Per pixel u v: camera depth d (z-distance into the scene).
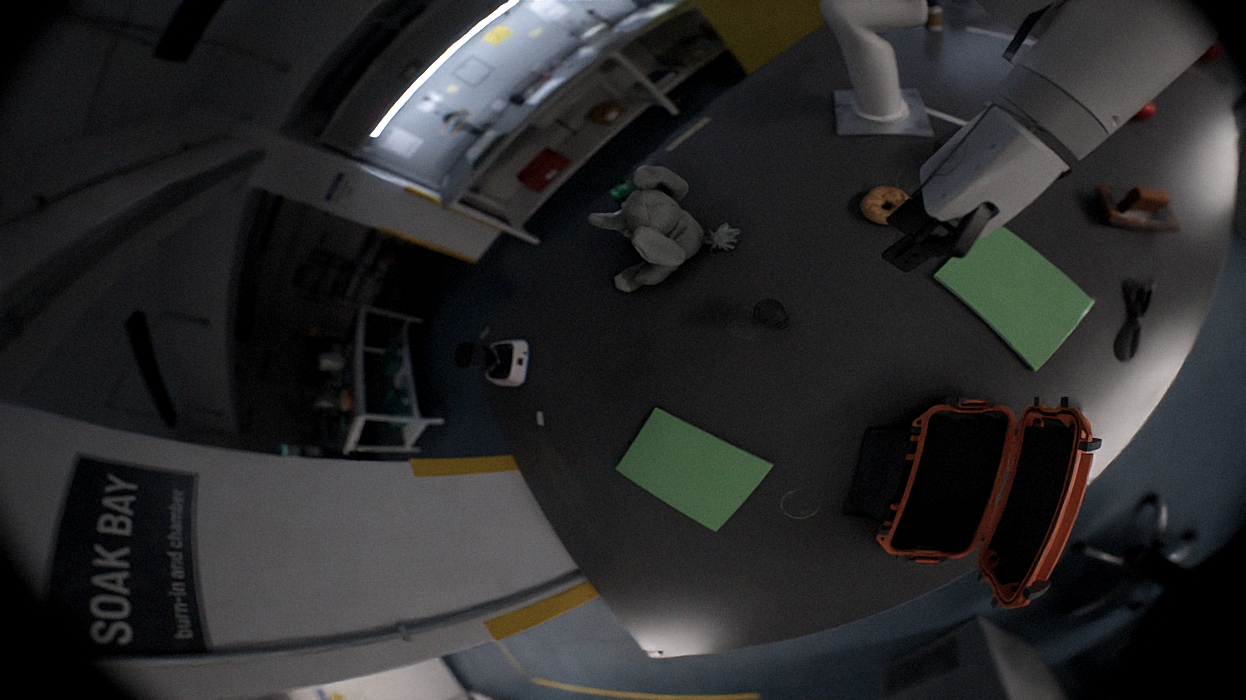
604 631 1.065
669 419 0.525
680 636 0.324
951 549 0.175
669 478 0.484
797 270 0.485
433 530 0.454
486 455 2.133
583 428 0.637
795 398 0.427
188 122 0.600
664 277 0.588
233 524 0.180
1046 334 0.206
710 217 0.619
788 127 0.563
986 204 0.116
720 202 0.615
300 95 1.109
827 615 0.230
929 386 0.313
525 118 1.650
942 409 0.264
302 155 1.402
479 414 2.323
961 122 0.319
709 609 0.335
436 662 1.494
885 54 0.269
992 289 0.275
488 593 0.378
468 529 0.507
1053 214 0.210
